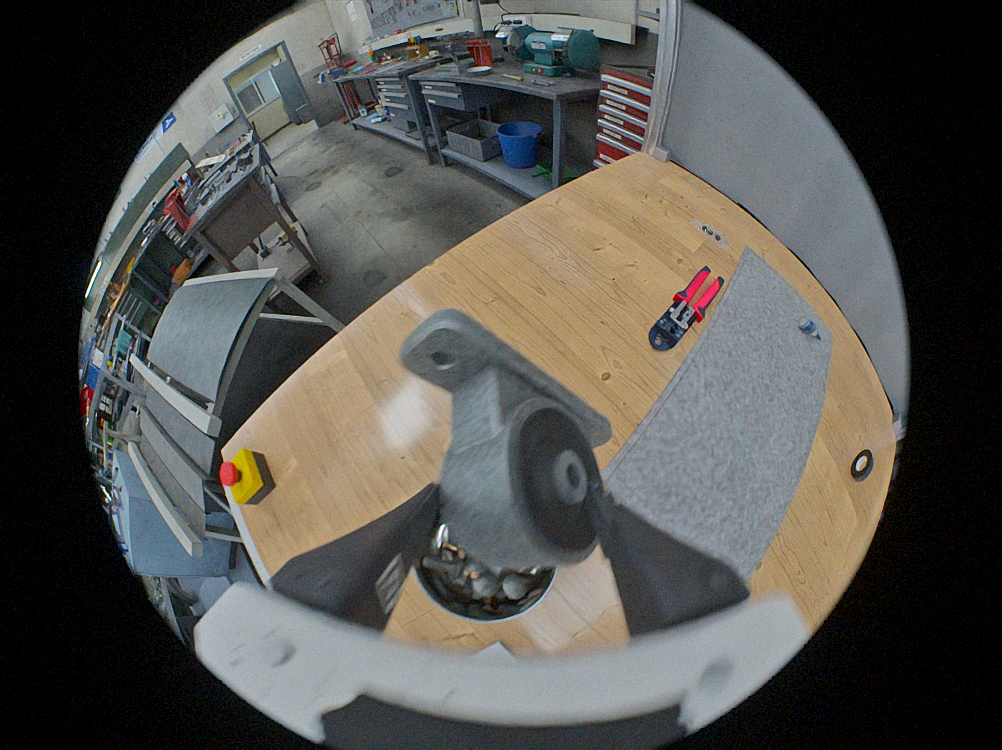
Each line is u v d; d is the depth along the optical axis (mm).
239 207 948
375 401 413
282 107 3918
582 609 277
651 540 66
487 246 506
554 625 272
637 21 531
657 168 586
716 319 402
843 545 185
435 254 1604
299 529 344
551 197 549
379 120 2382
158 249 1624
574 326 427
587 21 619
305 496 365
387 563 71
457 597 280
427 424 393
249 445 405
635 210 518
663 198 532
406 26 1369
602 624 263
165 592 561
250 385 1421
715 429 338
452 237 1645
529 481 116
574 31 621
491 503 105
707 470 319
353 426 402
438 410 399
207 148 2086
